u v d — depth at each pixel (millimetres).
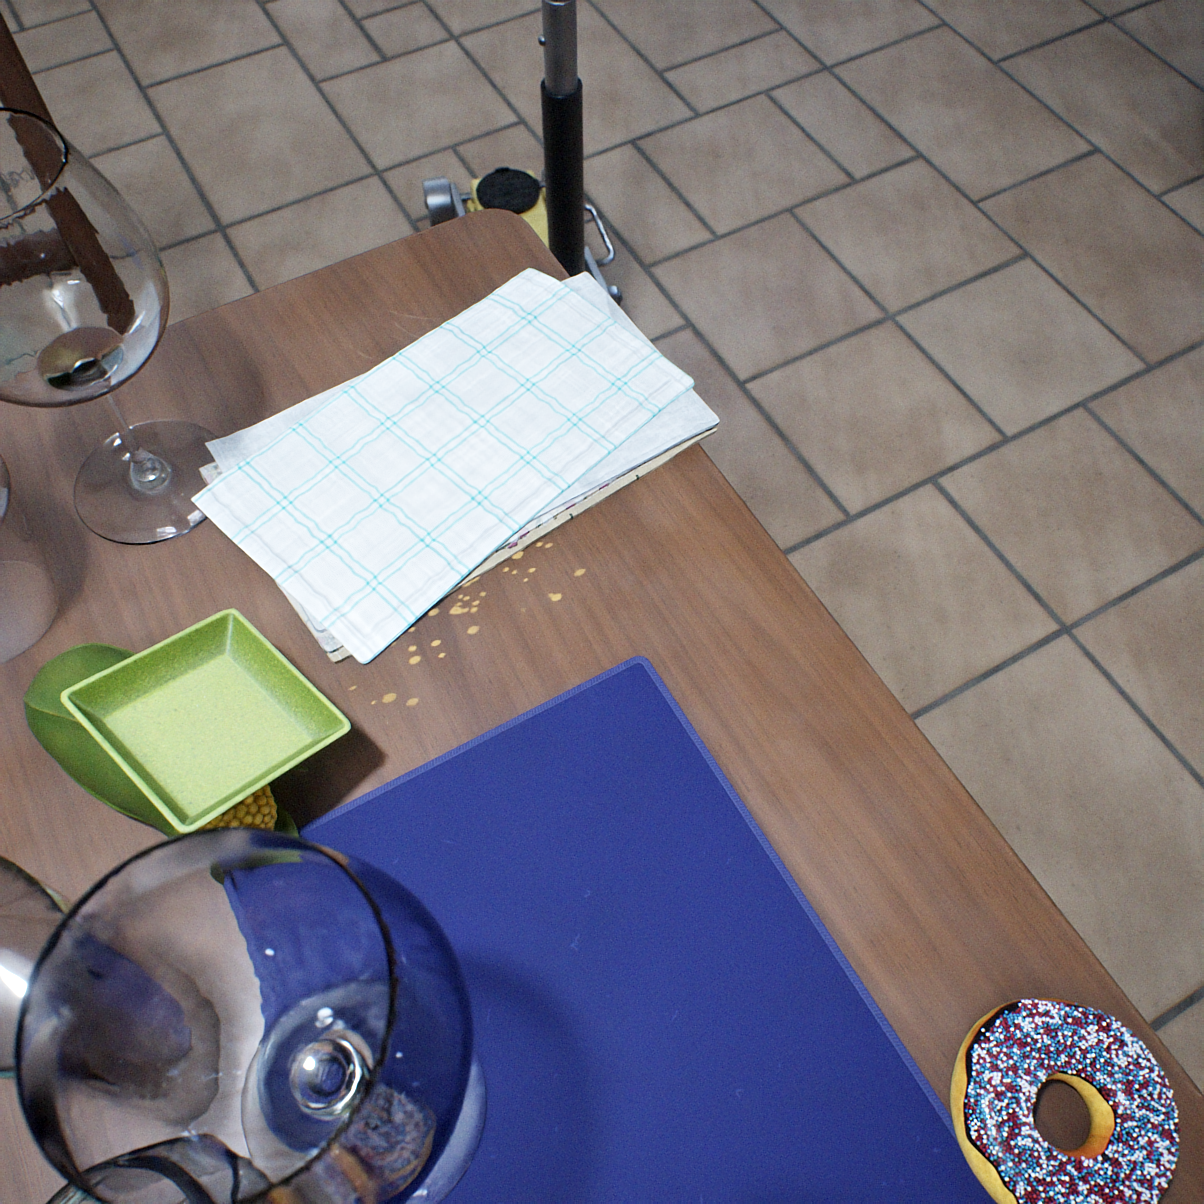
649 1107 453
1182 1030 1178
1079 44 2057
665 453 627
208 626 499
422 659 563
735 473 1550
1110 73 2013
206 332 676
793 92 1981
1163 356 1665
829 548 1487
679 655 564
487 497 603
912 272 1752
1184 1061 1162
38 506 610
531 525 598
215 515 597
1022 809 1302
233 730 482
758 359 1657
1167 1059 468
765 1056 463
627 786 523
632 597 582
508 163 1880
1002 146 1908
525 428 626
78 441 633
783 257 1768
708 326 1691
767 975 480
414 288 695
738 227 1804
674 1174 441
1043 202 1837
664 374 649
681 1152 445
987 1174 424
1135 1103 432
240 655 505
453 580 577
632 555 595
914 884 505
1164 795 1311
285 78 1995
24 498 612
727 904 495
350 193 1840
